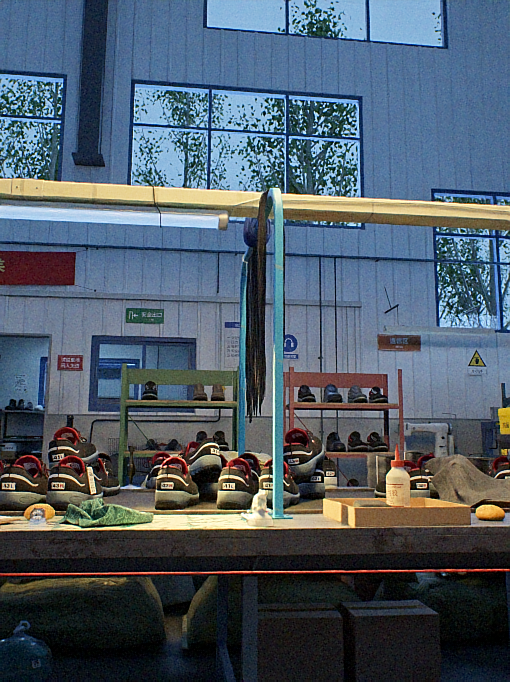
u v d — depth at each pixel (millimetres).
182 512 1743
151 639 2894
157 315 6866
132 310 6841
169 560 1712
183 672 2672
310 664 2527
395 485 1711
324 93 7559
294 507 1967
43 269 6775
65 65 7206
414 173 7532
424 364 7174
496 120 7780
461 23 7935
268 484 1913
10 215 2073
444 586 3095
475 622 3031
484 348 7294
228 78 7429
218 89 7410
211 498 2215
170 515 1719
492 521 1646
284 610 2663
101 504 1647
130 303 6872
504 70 7905
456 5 7967
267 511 1658
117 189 2073
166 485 1860
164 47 7390
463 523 1569
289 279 7117
